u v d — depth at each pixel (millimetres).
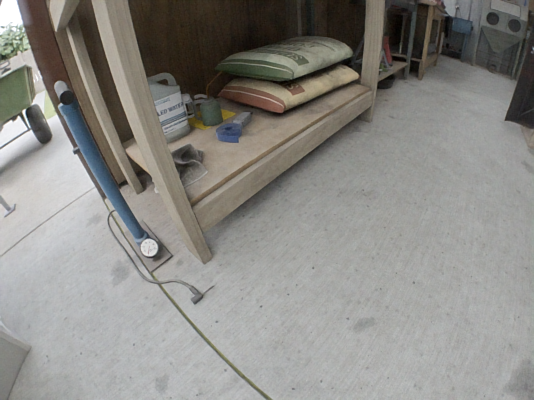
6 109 1027
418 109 1489
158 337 520
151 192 969
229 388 430
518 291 482
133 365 457
